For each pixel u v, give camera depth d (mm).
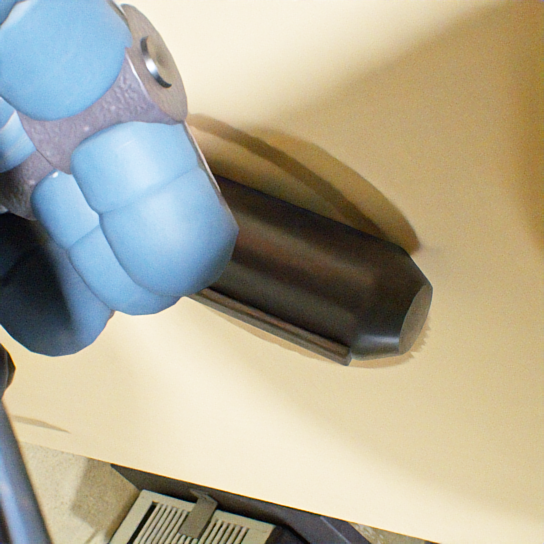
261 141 151
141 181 85
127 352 266
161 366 261
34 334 111
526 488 203
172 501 1342
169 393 276
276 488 295
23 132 96
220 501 1269
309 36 127
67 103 81
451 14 111
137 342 255
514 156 125
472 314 160
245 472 299
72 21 77
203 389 258
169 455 329
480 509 225
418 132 131
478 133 125
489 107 120
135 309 103
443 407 193
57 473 1434
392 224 151
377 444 226
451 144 129
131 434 333
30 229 111
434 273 156
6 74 78
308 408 230
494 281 149
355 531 1125
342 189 150
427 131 129
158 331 241
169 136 86
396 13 115
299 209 156
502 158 126
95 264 101
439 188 138
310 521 1127
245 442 275
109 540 1480
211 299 155
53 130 85
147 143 85
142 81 83
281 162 153
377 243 149
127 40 83
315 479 269
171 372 260
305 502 291
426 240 150
